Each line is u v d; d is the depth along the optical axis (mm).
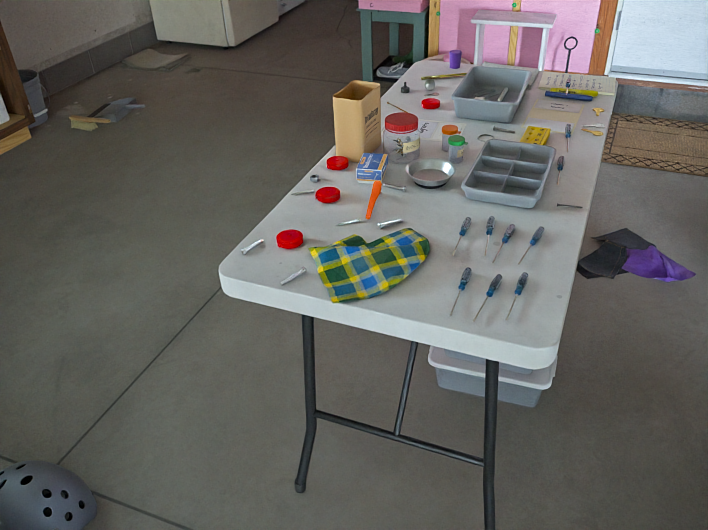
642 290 2259
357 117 1436
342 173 1463
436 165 1441
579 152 1506
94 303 2309
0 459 1767
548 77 1883
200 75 4199
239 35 4555
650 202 2731
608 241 2439
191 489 1669
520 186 1372
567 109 1705
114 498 1655
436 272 1149
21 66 3768
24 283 2421
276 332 2149
